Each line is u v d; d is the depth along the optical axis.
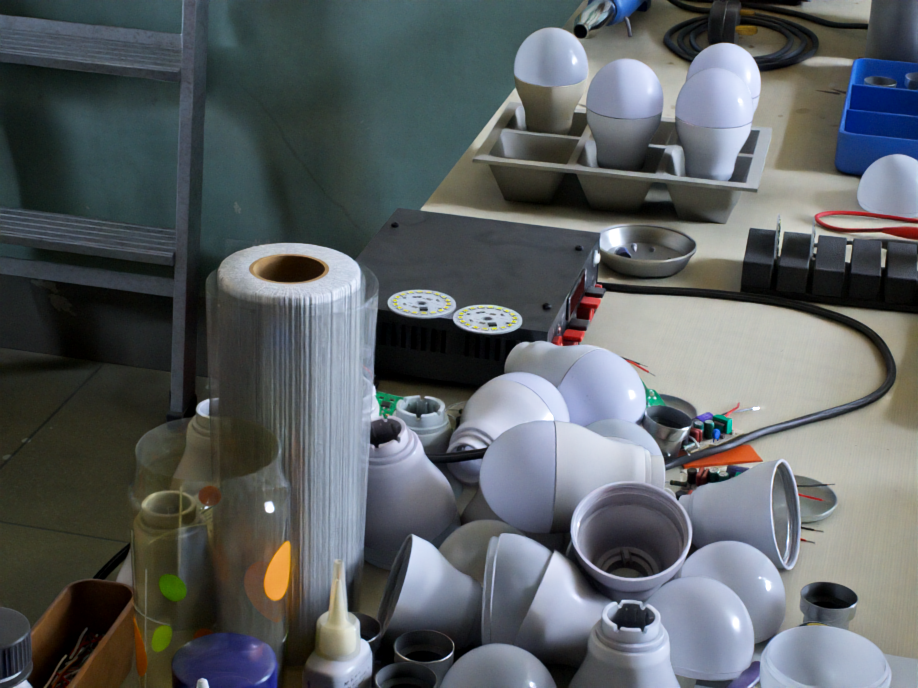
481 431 1.098
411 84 2.755
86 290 3.006
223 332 0.921
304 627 0.966
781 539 1.089
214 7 2.781
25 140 2.933
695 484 1.141
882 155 1.622
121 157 2.906
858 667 0.929
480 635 0.979
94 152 2.913
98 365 3.038
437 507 1.048
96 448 2.799
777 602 1.005
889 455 1.195
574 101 1.585
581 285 1.308
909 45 1.812
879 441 1.211
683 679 0.976
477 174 1.607
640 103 1.498
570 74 1.568
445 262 1.313
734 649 0.950
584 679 0.928
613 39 1.967
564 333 1.270
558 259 1.324
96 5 2.823
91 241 2.801
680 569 1.001
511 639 0.957
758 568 1.003
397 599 1.010
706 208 1.521
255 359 0.910
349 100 2.786
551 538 1.072
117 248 2.789
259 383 0.914
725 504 1.060
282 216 2.880
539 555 0.963
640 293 1.402
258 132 2.838
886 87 1.748
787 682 0.890
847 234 1.518
